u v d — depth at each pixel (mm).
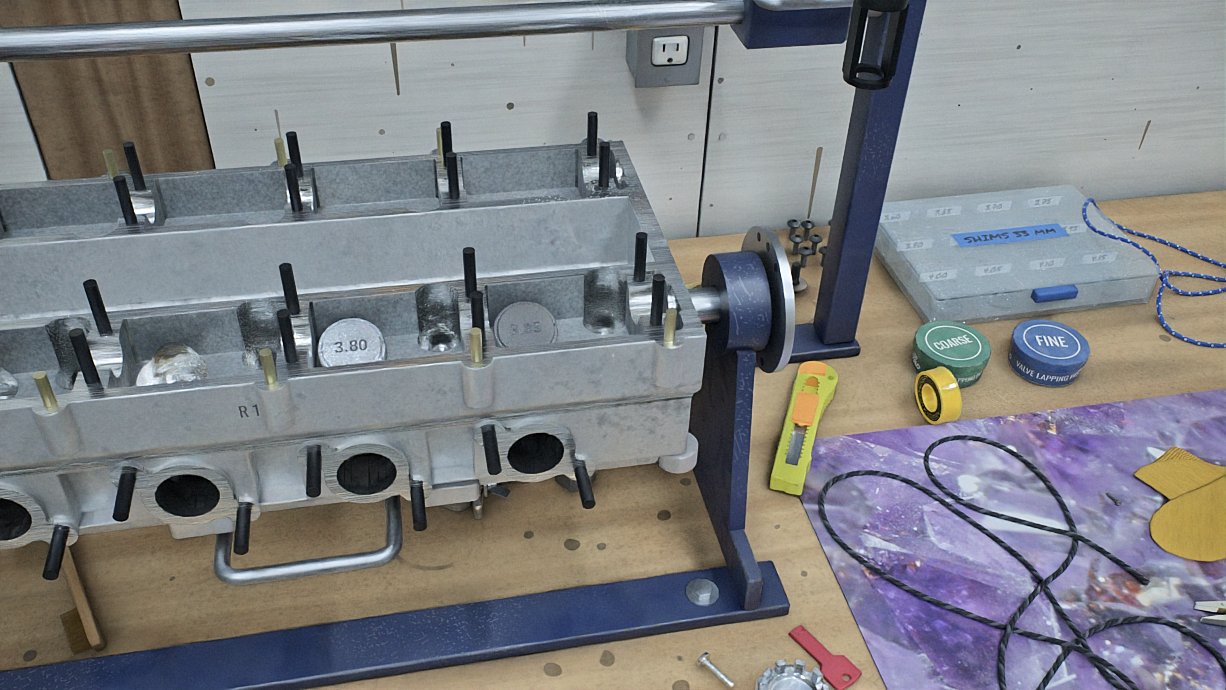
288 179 678
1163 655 776
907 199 1223
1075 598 813
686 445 680
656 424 664
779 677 727
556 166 772
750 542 847
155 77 974
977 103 1163
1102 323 1080
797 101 1117
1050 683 755
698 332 608
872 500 883
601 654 764
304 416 585
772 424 952
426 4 980
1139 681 759
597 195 718
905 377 1007
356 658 742
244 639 751
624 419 656
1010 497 890
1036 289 1054
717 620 780
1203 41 1172
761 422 954
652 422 662
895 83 861
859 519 867
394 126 1046
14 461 565
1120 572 833
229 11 950
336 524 849
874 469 911
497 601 782
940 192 1226
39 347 604
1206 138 1255
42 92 963
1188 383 1012
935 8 1084
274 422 574
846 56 693
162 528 841
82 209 721
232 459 614
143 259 674
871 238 952
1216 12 1153
